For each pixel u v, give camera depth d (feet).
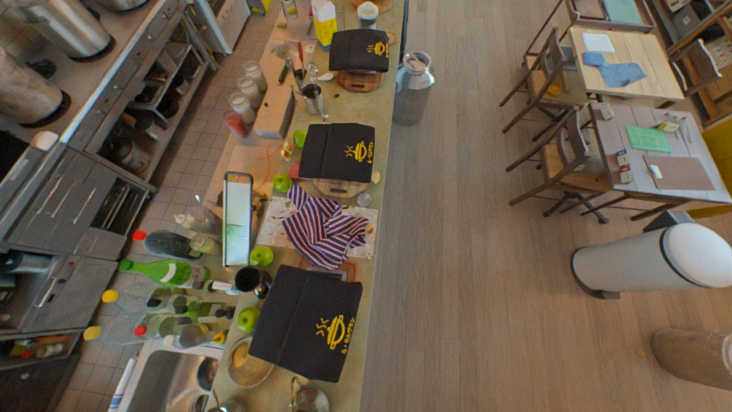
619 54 6.166
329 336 2.538
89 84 5.255
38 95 4.547
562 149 5.397
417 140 7.969
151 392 3.527
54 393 5.218
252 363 2.760
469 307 6.116
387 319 5.994
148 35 6.204
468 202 7.174
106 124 5.478
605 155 5.042
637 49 6.242
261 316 2.606
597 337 5.900
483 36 9.891
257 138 4.786
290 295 2.683
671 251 4.419
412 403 5.380
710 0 8.565
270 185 4.411
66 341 5.417
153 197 7.124
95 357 5.632
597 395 5.469
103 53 5.569
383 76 4.545
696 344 5.106
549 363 5.688
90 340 5.757
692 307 6.173
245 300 3.087
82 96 5.130
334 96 4.343
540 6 10.659
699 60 5.972
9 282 4.726
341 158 3.350
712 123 8.106
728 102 7.917
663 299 6.237
